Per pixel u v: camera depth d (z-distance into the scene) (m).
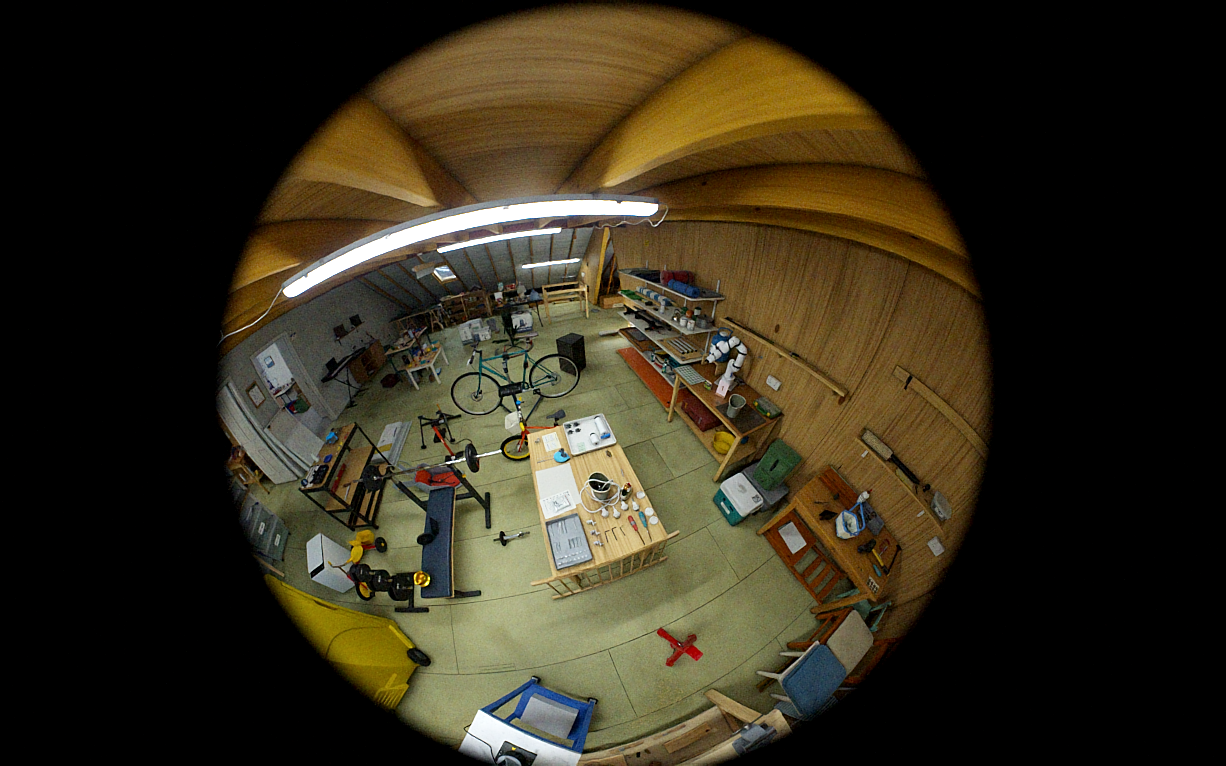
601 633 1.179
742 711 0.379
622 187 1.260
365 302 4.180
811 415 1.578
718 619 1.177
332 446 1.456
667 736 0.427
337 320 3.140
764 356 1.976
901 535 0.711
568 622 1.243
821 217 0.749
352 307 3.655
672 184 1.036
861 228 0.576
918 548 0.535
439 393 3.580
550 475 1.553
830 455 1.418
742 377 2.322
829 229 0.739
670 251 2.916
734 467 2.339
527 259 6.265
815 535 1.531
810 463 1.621
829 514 1.034
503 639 1.080
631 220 2.644
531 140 0.478
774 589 1.263
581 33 0.094
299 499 1.496
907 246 0.396
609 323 5.829
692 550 1.677
